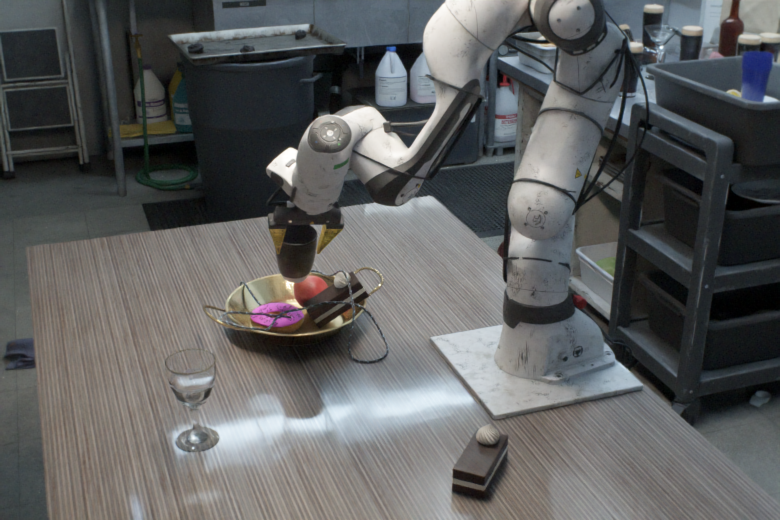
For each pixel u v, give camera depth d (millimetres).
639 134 2942
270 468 1594
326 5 4686
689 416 2970
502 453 1590
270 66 4024
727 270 2827
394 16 4816
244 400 1776
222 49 4232
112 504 1512
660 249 2932
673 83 2835
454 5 1574
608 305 3509
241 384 1825
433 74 1609
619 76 1611
